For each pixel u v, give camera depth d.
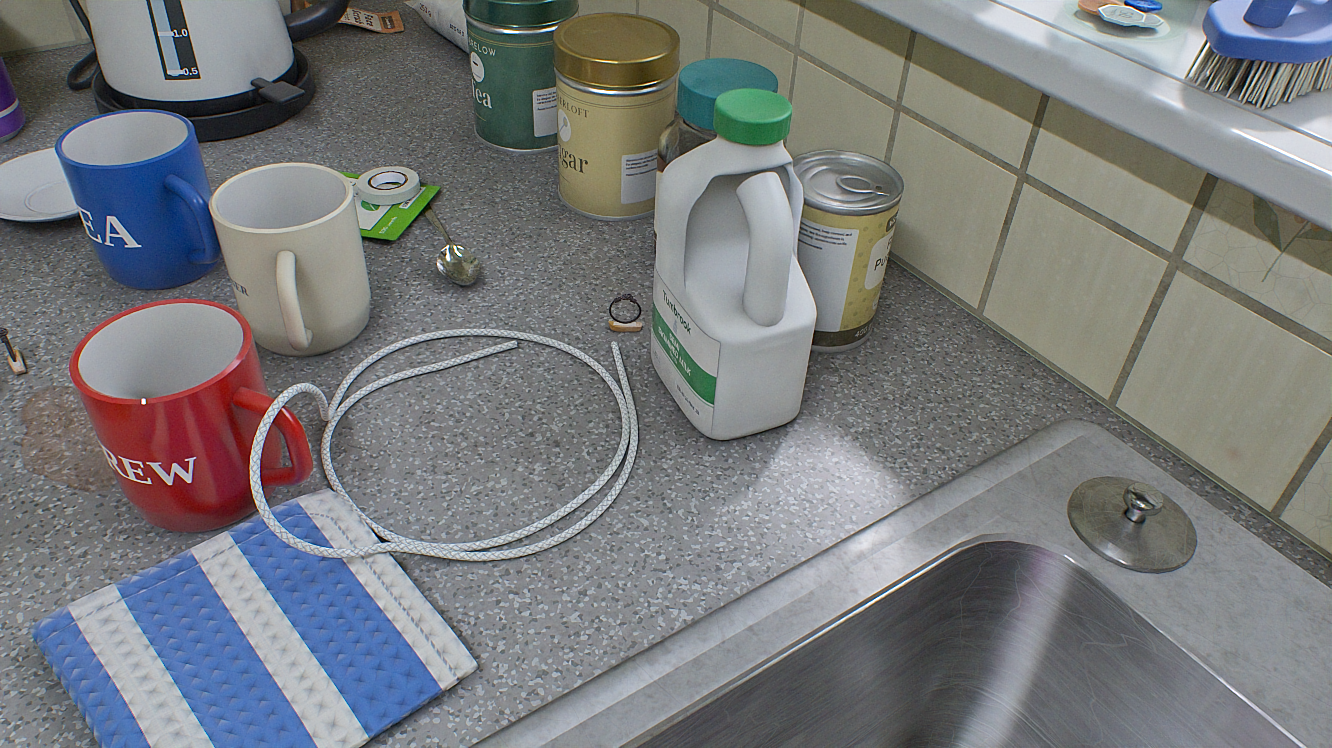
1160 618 0.507
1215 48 0.488
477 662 0.471
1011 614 0.578
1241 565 0.537
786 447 0.593
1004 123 0.627
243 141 0.843
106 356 0.504
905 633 0.554
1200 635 0.500
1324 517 0.540
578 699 0.455
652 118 0.731
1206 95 0.510
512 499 0.551
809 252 0.619
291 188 0.637
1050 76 0.550
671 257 0.562
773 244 0.514
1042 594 0.560
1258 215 0.515
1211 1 0.684
